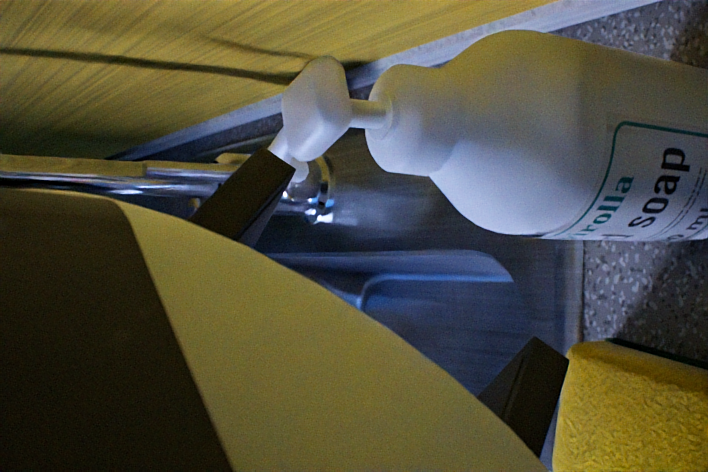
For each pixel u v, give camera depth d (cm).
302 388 5.1
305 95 28.7
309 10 47.0
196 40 53.2
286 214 66.7
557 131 30.2
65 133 90.5
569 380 41.0
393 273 90.2
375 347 5.7
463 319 81.1
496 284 77.3
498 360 76.8
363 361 5.5
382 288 92.4
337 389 5.2
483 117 30.3
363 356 5.6
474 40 50.7
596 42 44.8
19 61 57.4
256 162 8.7
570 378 40.9
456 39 51.6
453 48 52.6
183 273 5.5
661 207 33.8
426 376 5.8
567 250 45.8
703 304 38.8
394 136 30.3
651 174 32.4
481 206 32.2
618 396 38.3
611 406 38.7
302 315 5.6
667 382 36.2
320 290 6.1
